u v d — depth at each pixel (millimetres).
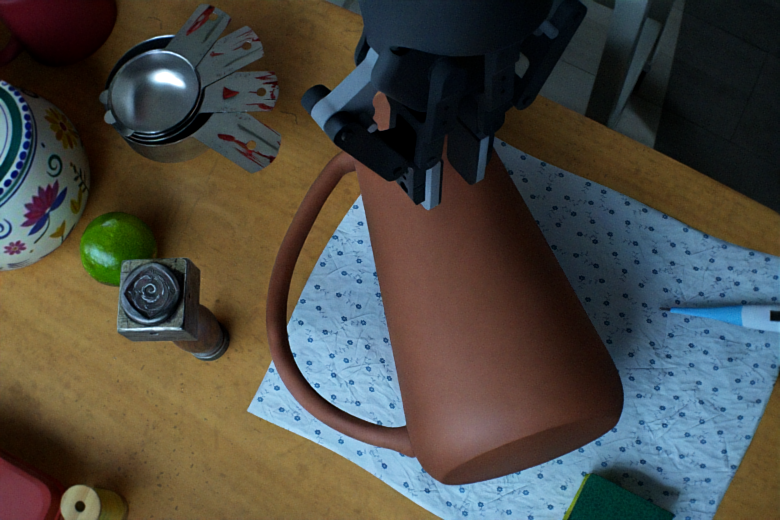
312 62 645
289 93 639
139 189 627
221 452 572
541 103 623
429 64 347
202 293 602
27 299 611
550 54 392
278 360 529
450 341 469
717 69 1425
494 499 551
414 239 502
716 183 597
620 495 522
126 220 575
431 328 479
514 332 461
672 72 1429
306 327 590
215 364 588
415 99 360
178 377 587
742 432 549
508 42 317
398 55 332
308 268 602
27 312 608
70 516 516
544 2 314
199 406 581
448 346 469
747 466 543
